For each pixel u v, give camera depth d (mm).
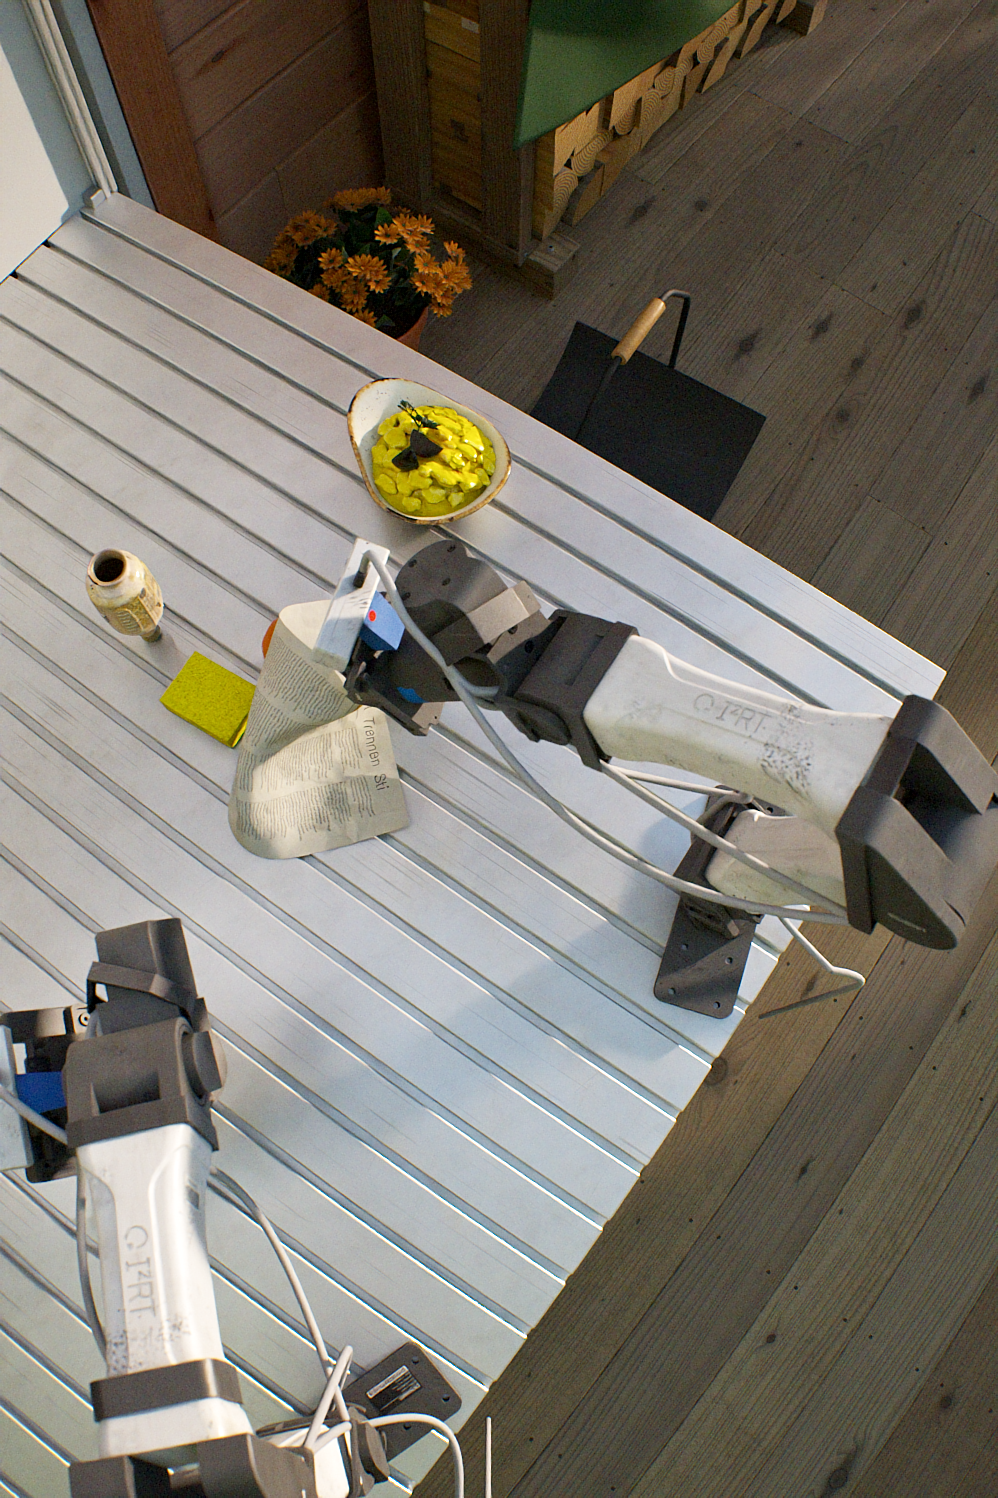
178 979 690
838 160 2295
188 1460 488
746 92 2365
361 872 994
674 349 1889
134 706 1045
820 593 1083
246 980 962
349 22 1790
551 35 1535
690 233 2214
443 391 1159
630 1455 1489
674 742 661
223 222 1869
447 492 1057
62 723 1040
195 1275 531
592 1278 1580
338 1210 899
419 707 844
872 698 1047
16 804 1013
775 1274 1577
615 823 1008
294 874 993
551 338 2121
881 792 571
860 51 2427
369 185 2179
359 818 1008
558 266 2071
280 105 1789
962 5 2507
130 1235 529
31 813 1011
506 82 1668
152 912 981
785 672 1056
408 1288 877
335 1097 930
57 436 1145
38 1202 905
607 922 979
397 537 1102
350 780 1020
